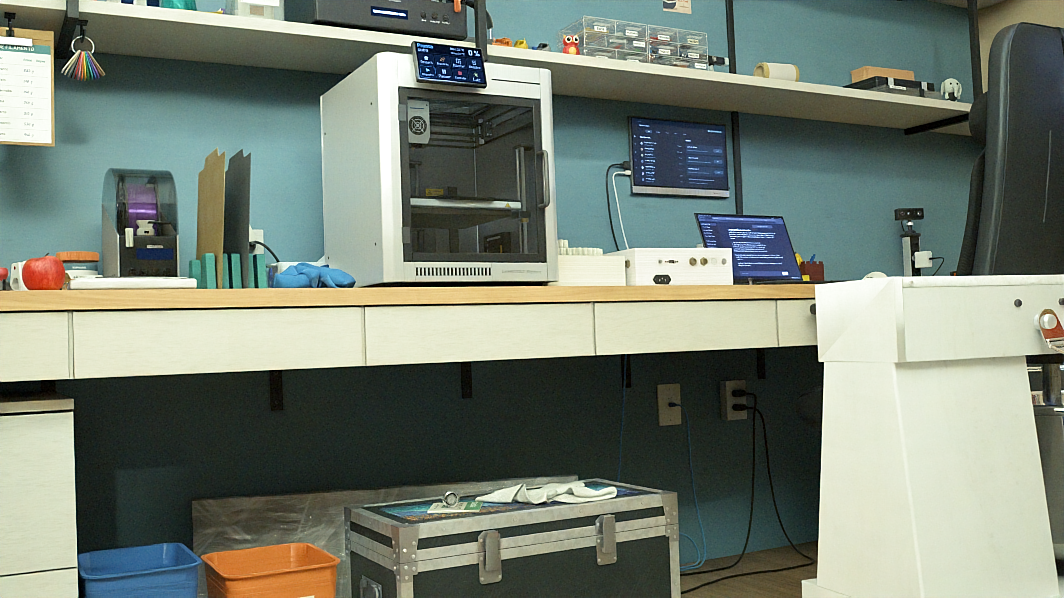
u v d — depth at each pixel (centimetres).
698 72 277.1
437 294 197.8
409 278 197.9
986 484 129.1
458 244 244.0
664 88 286.4
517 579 203.0
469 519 198.6
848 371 134.8
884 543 128.8
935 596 123.3
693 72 276.2
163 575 176.8
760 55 326.4
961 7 375.0
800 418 255.8
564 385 285.4
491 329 203.8
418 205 205.4
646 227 301.5
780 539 319.8
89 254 217.9
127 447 230.1
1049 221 216.4
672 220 306.2
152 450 232.6
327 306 191.4
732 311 233.2
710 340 229.7
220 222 192.5
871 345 130.5
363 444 256.7
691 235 309.3
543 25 288.3
